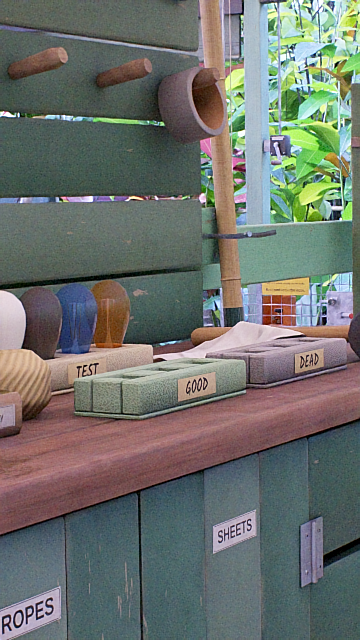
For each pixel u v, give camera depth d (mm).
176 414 1389
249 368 1570
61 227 1841
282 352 1593
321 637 1526
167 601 1267
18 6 1757
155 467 1219
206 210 2158
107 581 1188
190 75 1997
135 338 1990
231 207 2163
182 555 1286
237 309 2166
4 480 1077
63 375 1548
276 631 1440
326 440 1524
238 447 1338
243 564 1380
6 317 1493
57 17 1823
